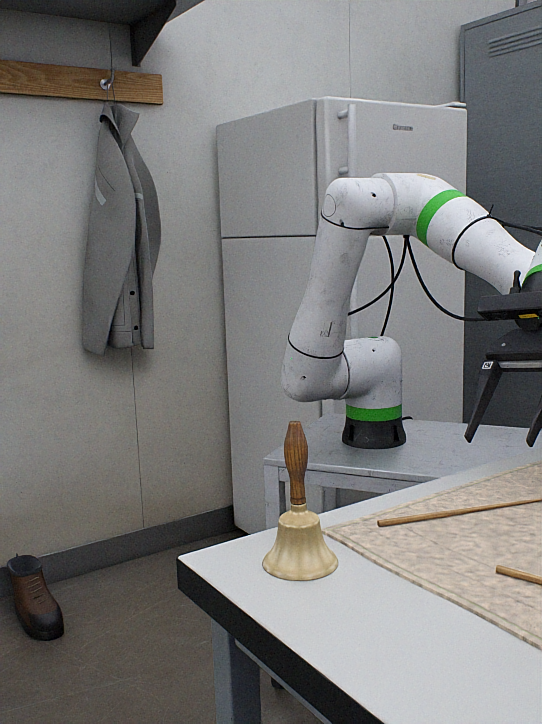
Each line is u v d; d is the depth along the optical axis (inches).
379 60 109.85
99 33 86.24
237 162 91.18
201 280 98.18
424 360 88.17
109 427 93.68
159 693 68.98
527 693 21.84
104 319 86.35
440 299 88.28
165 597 87.22
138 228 87.59
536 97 106.29
